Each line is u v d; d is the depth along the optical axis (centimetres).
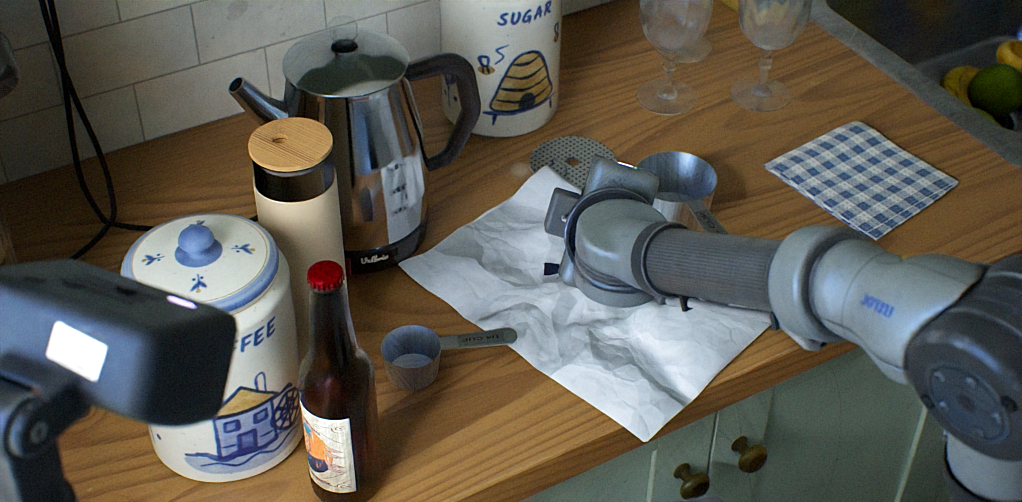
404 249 133.4
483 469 115.5
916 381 64.2
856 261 68.2
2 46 106.7
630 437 120.9
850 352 140.4
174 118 151.0
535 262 135.2
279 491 113.6
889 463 162.1
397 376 121.2
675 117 154.9
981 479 66.0
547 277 133.7
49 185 144.9
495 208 142.0
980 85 181.2
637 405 119.6
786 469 149.7
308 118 123.3
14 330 51.7
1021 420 59.4
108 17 139.9
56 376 50.7
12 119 141.0
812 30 169.2
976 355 59.4
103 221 139.5
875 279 66.5
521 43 143.5
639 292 87.6
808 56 164.7
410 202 130.2
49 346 51.2
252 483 114.2
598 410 120.6
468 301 130.2
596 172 98.1
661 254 82.0
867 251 68.7
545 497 127.0
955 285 63.1
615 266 85.9
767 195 144.0
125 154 149.2
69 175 146.3
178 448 111.7
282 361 109.6
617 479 133.1
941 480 171.3
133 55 143.9
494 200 143.2
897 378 65.7
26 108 141.1
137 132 149.6
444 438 118.1
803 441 148.0
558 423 119.4
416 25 160.6
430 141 151.2
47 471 51.7
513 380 123.4
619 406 119.7
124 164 147.8
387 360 120.6
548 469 117.2
